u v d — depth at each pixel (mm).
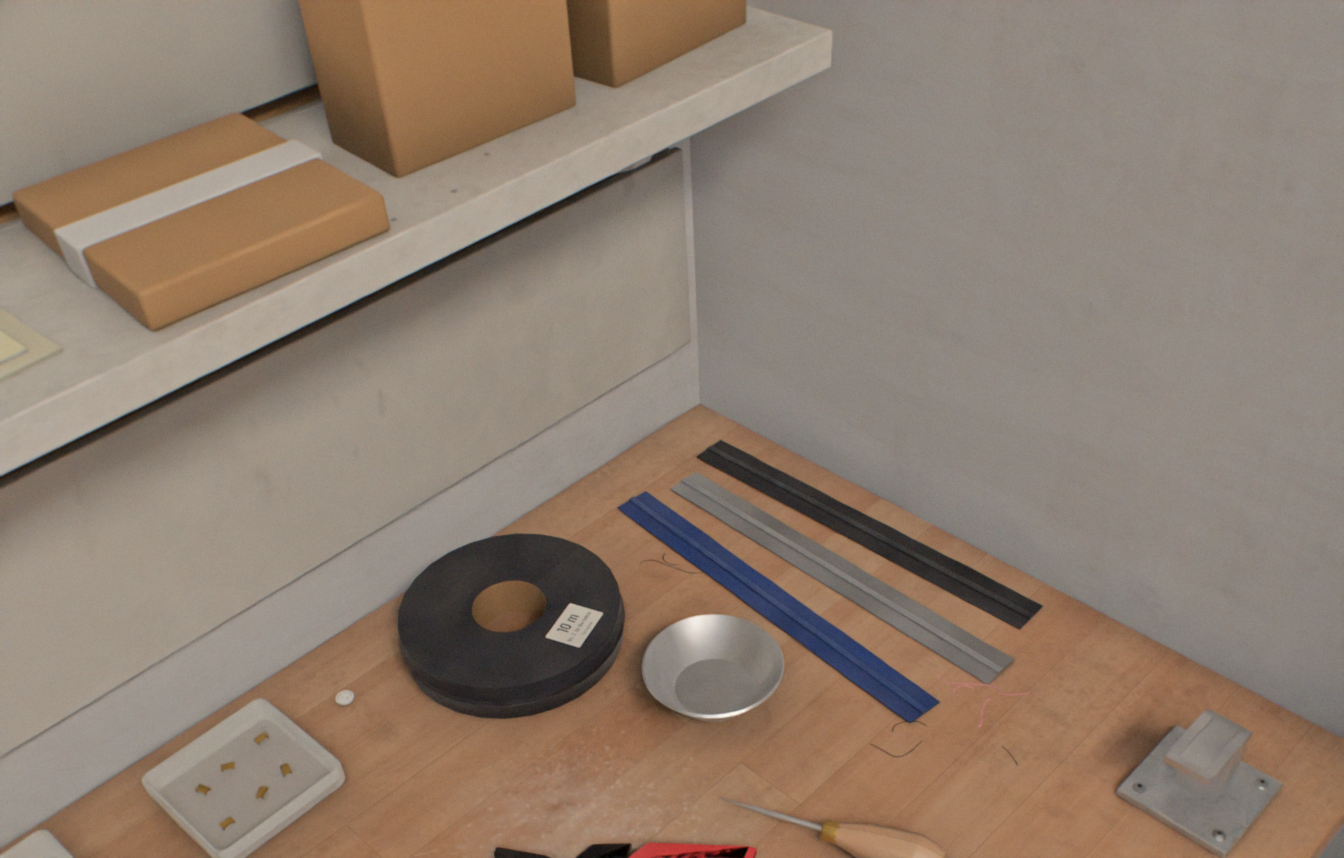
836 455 880
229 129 549
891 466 846
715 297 883
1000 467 777
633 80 603
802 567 792
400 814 675
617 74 593
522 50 551
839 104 718
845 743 692
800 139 752
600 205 766
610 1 570
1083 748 681
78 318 475
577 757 696
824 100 724
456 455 779
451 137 549
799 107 740
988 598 763
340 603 794
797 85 732
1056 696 708
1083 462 729
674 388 930
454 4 519
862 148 723
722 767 685
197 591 689
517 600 773
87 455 605
